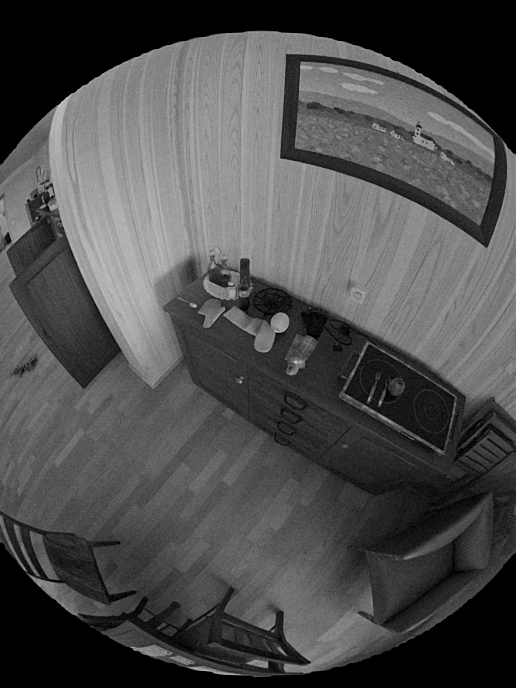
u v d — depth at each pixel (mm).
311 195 835
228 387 1466
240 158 854
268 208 987
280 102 559
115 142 632
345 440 1065
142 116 620
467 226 516
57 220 1533
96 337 1587
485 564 397
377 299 995
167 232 1256
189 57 358
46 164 1736
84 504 1261
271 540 1281
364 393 914
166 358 1851
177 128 845
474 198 431
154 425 1693
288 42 208
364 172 628
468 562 543
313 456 1444
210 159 920
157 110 649
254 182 919
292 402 1111
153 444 1611
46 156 1569
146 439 1627
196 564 1147
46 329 1146
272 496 1457
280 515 1383
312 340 1085
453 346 873
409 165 515
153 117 671
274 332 1067
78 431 1589
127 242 1065
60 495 1245
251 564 1176
